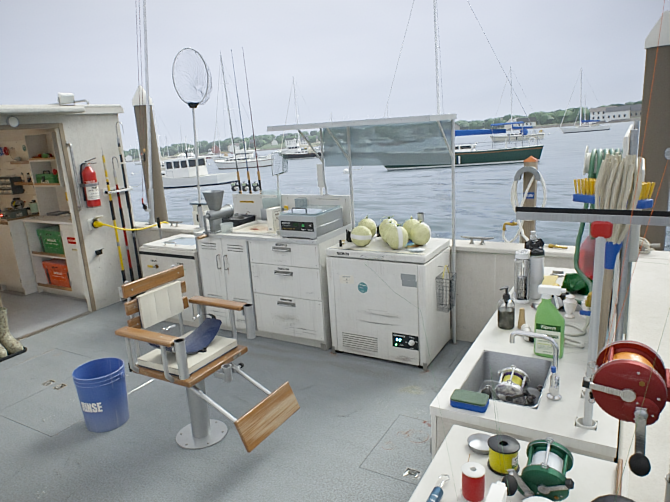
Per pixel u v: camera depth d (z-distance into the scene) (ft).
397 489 8.247
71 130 16.687
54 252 19.751
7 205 22.773
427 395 10.976
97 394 10.166
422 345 11.936
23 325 16.881
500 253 12.403
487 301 12.940
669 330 7.346
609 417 4.945
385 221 13.020
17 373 13.362
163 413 10.968
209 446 9.692
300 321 13.612
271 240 13.404
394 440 9.512
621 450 4.873
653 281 9.400
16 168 21.750
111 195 18.123
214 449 9.606
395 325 12.175
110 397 10.303
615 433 4.698
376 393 11.195
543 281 8.955
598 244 4.359
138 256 19.012
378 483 8.413
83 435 10.350
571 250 11.807
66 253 18.763
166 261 15.722
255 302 14.265
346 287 12.621
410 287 11.738
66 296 19.731
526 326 6.859
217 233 14.479
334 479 8.577
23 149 21.162
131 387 12.203
